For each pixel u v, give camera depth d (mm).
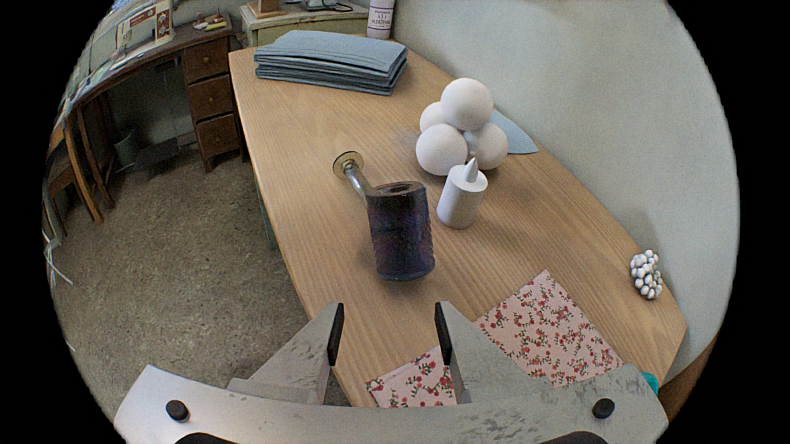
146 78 1304
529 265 349
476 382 83
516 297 314
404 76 657
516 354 270
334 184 398
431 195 406
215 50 1074
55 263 832
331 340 108
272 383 81
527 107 551
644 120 340
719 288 219
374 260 329
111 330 819
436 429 52
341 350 260
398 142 476
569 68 435
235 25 1436
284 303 1110
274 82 580
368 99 561
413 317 291
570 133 483
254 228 1319
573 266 355
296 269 309
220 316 1021
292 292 1146
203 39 990
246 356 942
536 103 528
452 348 103
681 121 271
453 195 344
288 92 553
